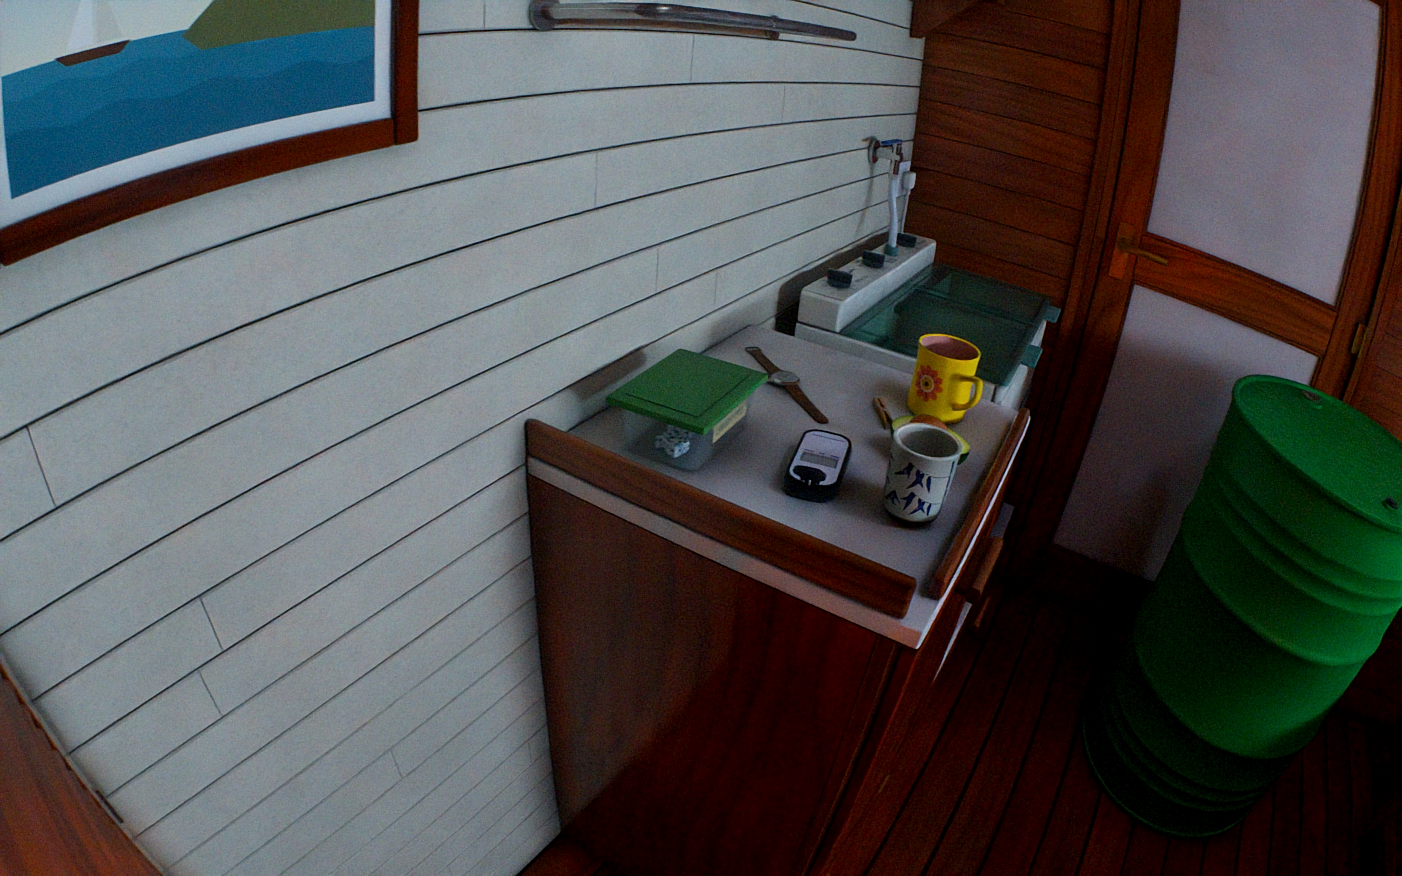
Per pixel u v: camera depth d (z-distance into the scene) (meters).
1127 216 1.479
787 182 1.211
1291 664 0.974
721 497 0.826
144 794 0.513
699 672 0.856
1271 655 1.002
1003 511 1.884
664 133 0.888
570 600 0.942
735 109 1.002
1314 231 1.199
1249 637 1.040
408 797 0.877
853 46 1.257
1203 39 1.190
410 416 0.705
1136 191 1.442
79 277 0.379
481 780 1.022
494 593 0.911
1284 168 1.193
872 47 1.332
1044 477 1.861
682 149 0.933
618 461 0.794
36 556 0.394
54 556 0.409
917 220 1.796
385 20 0.505
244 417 0.541
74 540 0.423
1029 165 1.571
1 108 0.275
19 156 0.300
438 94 0.594
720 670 0.834
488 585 0.896
